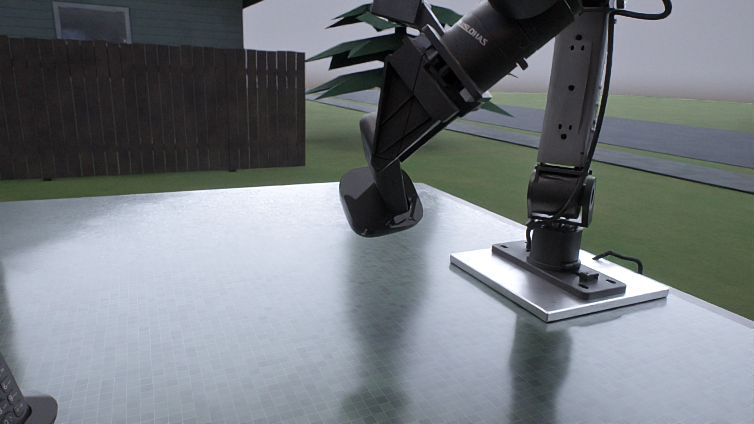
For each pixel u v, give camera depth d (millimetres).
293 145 7847
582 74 627
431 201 1130
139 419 409
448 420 421
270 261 748
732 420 436
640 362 518
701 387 480
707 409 449
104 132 6713
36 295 616
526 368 499
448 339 548
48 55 6255
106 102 6638
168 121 7008
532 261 704
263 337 538
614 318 611
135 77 6708
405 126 431
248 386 455
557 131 647
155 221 916
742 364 522
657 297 667
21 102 6256
